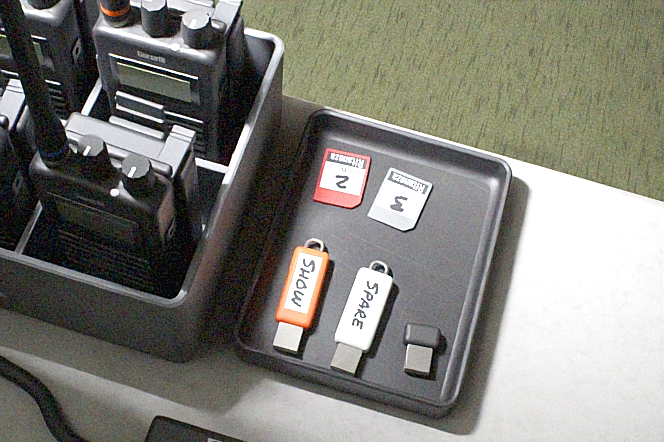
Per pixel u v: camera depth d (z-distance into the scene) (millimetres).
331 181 535
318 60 1493
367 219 529
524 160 1435
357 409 486
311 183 537
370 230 526
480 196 539
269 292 506
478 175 544
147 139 428
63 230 443
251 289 489
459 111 1467
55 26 441
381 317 504
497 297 517
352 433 480
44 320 492
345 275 513
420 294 511
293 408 484
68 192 408
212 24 441
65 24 447
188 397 483
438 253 522
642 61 1532
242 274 514
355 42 1512
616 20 1566
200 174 477
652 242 538
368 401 488
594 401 495
